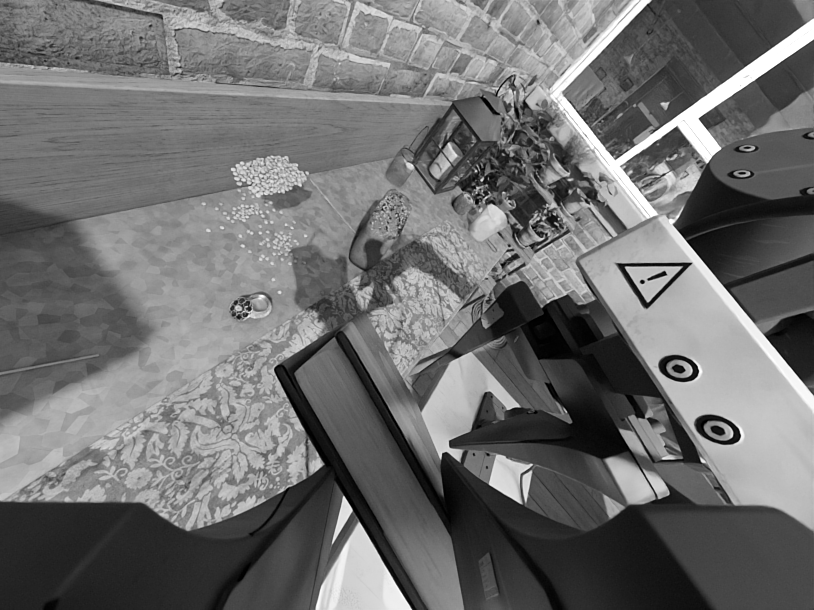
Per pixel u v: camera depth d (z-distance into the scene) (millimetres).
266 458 379
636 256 77
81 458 292
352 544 359
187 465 333
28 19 245
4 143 270
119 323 356
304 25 410
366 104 599
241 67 396
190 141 397
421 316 666
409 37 574
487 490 82
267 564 53
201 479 335
